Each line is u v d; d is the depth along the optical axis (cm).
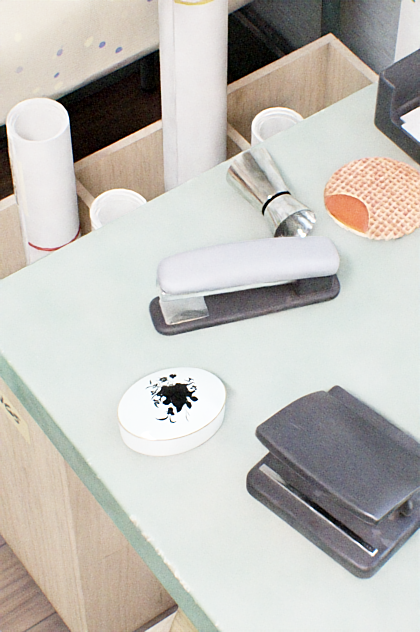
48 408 119.3
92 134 241.6
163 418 114.9
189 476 115.7
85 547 170.3
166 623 163.0
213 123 166.4
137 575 182.5
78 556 170.7
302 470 107.5
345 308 125.0
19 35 153.1
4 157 238.7
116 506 115.4
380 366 121.6
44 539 180.1
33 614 193.4
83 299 125.5
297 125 136.9
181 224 130.2
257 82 183.9
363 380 120.8
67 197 160.8
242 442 117.5
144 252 128.4
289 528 113.1
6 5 153.5
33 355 122.2
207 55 158.4
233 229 129.9
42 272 127.2
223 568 111.2
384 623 108.7
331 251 123.0
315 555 111.8
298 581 110.6
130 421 115.2
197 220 130.4
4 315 124.6
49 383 120.7
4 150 239.6
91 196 172.6
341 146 135.4
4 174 236.7
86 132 241.8
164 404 115.3
